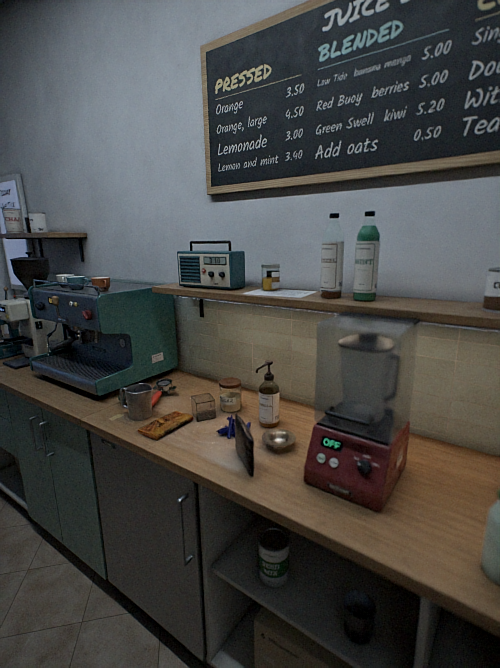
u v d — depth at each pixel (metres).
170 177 1.755
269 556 1.179
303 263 1.451
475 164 1.053
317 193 1.358
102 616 1.650
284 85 1.318
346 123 1.225
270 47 1.319
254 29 1.340
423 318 1.020
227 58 1.424
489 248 1.096
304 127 1.308
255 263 1.581
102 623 1.621
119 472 1.433
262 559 1.199
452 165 1.083
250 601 1.553
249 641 1.433
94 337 1.800
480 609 0.715
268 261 1.542
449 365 1.218
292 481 1.081
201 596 1.307
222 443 1.284
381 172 1.195
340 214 1.326
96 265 2.253
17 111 2.375
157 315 1.796
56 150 2.230
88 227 2.216
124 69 1.776
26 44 2.168
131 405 1.437
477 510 0.964
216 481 1.086
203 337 1.847
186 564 1.244
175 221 1.798
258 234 1.542
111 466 1.459
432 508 0.971
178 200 1.758
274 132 1.377
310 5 1.216
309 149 1.314
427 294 1.218
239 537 1.404
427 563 0.811
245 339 1.693
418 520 0.931
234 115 1.458
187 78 1.580
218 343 1.797
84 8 1.840
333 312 1.185
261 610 1.253
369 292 1.167
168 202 1.798
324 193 1.343
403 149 1.146
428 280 1.207
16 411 1.891
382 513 0.954
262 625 1.208
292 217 1.436
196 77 1.553
